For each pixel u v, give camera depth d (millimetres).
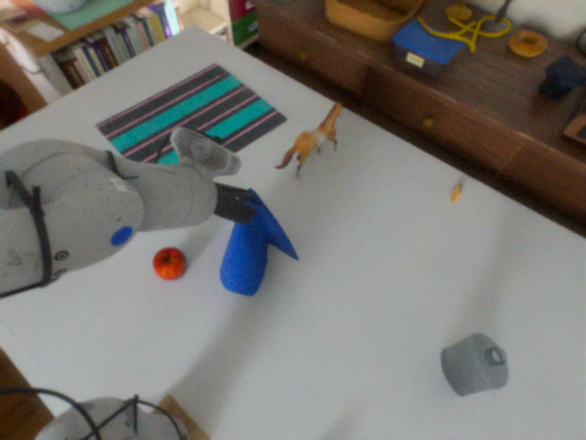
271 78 1226
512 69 1070
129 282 835
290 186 988
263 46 1412
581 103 995
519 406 715
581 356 767
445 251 891
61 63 1215
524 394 727
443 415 704
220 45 1318
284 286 836
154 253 874
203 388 721
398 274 856
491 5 1222
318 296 824
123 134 1073
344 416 699
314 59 1273
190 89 1183
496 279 854
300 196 971
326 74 1282
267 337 774
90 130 1084
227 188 548
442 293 834
